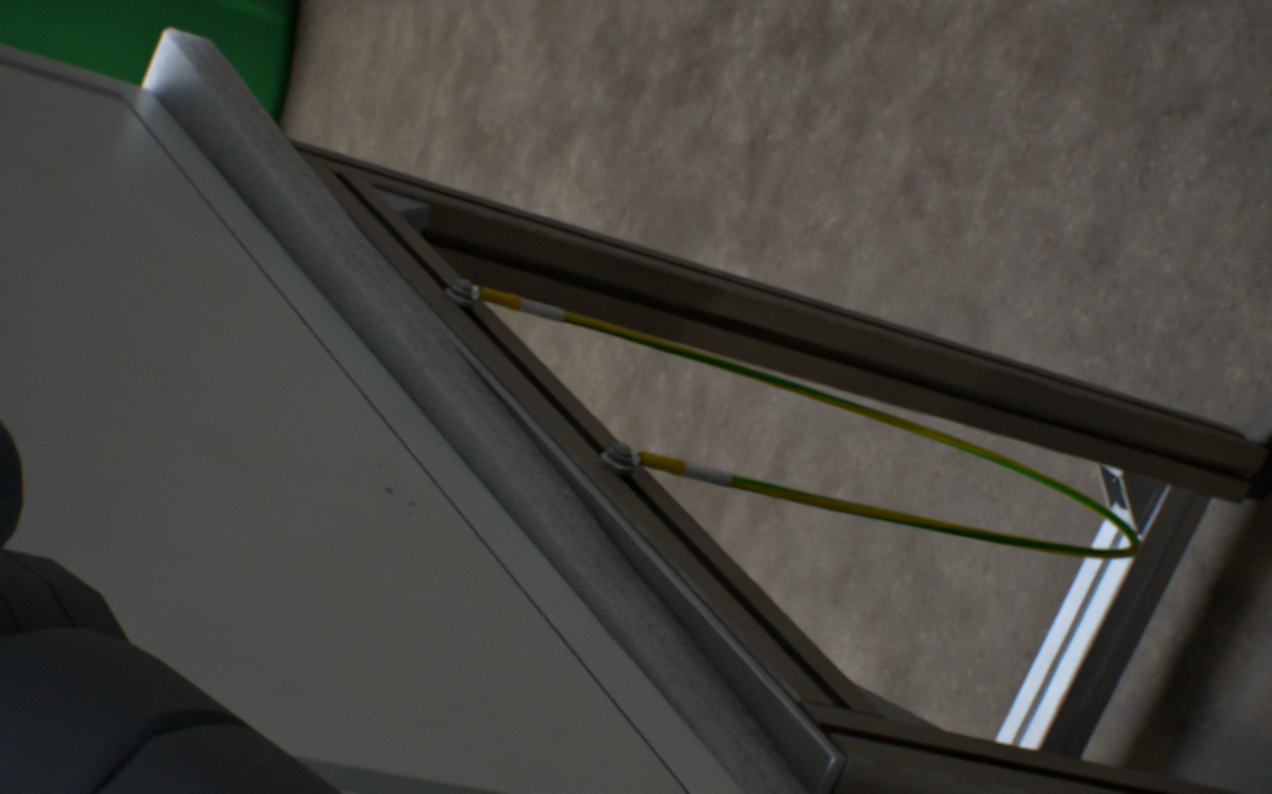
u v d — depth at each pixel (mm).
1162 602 1860
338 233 1294
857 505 1192
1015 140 2105
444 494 1069
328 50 3211
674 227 2487
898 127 2235
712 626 999
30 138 1307
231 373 1098
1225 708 1790
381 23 3106
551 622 984
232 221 1318
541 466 1106
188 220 1287
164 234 1247
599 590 1012
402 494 1046
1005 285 2076
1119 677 1807
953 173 2160
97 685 168
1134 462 1735
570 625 988
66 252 1159
